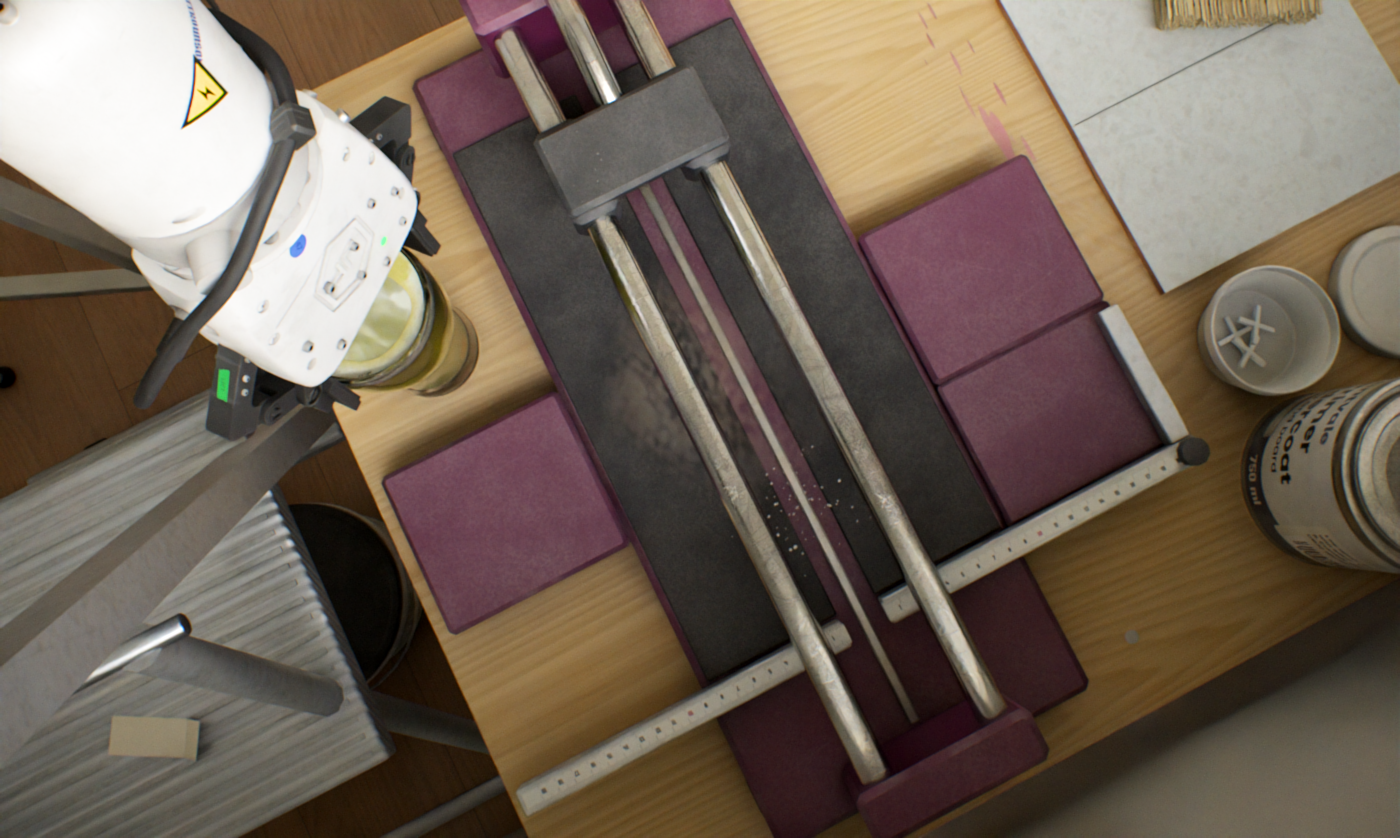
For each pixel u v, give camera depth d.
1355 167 0.744
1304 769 0.611
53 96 0.315
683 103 0.644
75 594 0.476
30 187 1.559
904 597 0.671
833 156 0.755
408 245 0.605
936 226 0.716
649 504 0.694
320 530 1.305
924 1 0.769
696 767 0.704
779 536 0.691
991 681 0.619
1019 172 0.720
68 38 0.308
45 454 1.511
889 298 0.713
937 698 0.681
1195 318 0.739
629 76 0.730
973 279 0.711
